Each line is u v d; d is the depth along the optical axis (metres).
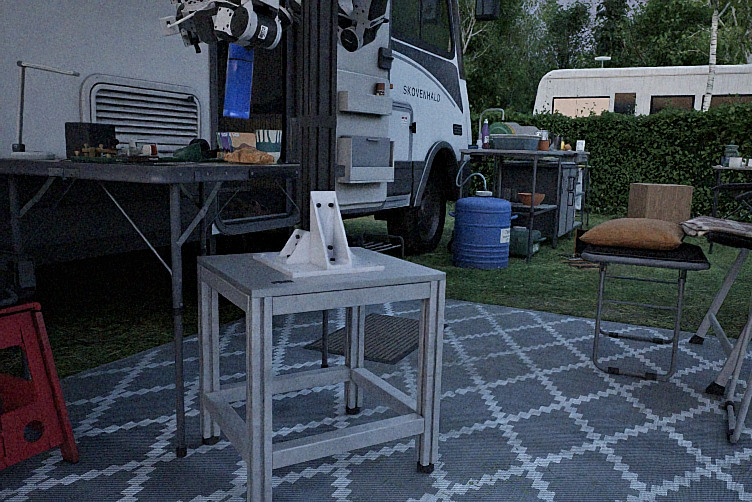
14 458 1.328
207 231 2.427
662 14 25.445
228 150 2.052
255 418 1.201
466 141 4.931
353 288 1.268
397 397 1.531
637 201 6.261
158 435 1.599
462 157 4.410
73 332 2.438
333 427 1.672
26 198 1.749
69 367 2.081
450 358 2.272
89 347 2.264
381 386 1.600
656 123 7.444
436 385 1.416
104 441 1.562
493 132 4.799
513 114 8.236
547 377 2.098
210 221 2.249
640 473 1.476
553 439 1.643
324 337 2.078
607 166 7.704
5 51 1.675
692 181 7.336
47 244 1.829
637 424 1.747
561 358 2.305
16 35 1.697
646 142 7.531
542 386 2.016
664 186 6.047
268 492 1.240
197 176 1.423
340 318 2.772
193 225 1.438
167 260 2.674
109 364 2.107
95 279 3.397
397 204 3.907
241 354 2.249
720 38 15.454
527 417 1.777
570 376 2.117
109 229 2.005
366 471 1.450
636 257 2.122
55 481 1.368
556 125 7.906
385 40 3.243
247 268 1.365
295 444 1.271
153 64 2.119
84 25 1.875
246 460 1.255
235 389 1.563
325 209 1.389
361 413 1.768
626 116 7.551
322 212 1.386
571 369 2.188
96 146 1.689
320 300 1.235
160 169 1.339
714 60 7.248
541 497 1.361
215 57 2.367
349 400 1.743
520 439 1.637
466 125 4.895
